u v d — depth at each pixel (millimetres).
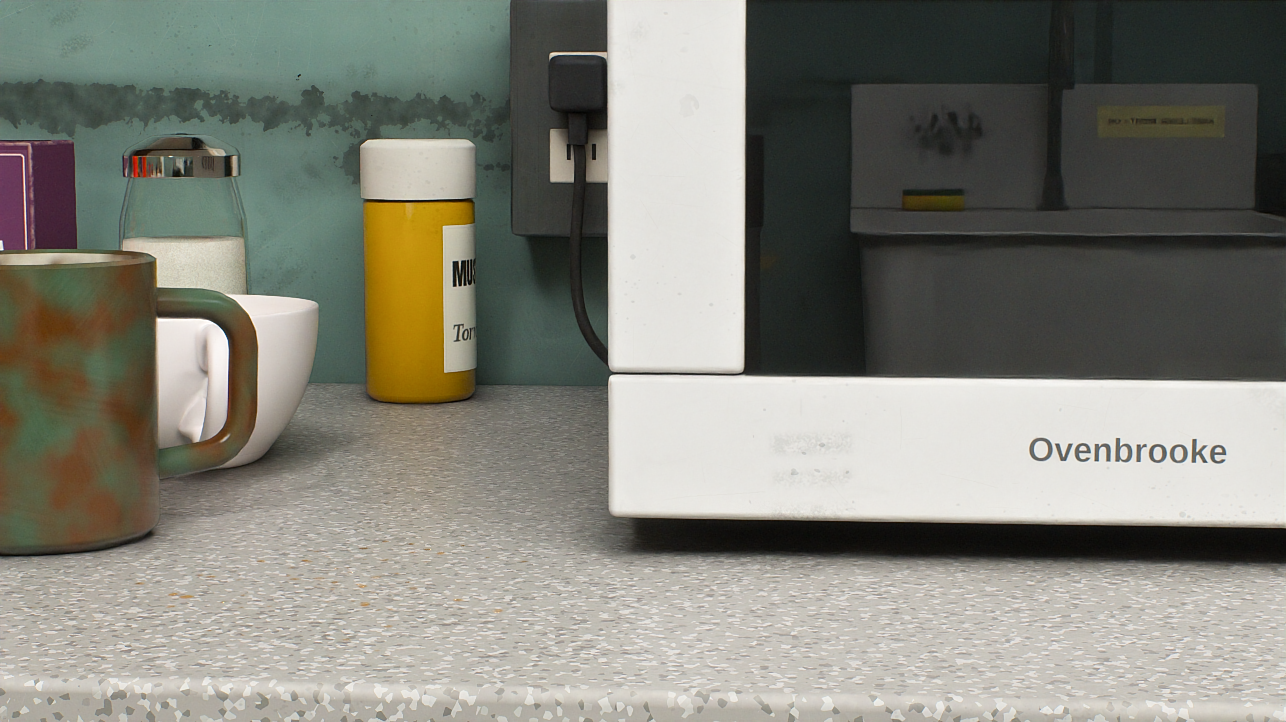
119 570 736
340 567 740
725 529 804
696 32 728
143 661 617
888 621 664
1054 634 647
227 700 596
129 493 772
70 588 709
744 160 732
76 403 754
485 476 917
